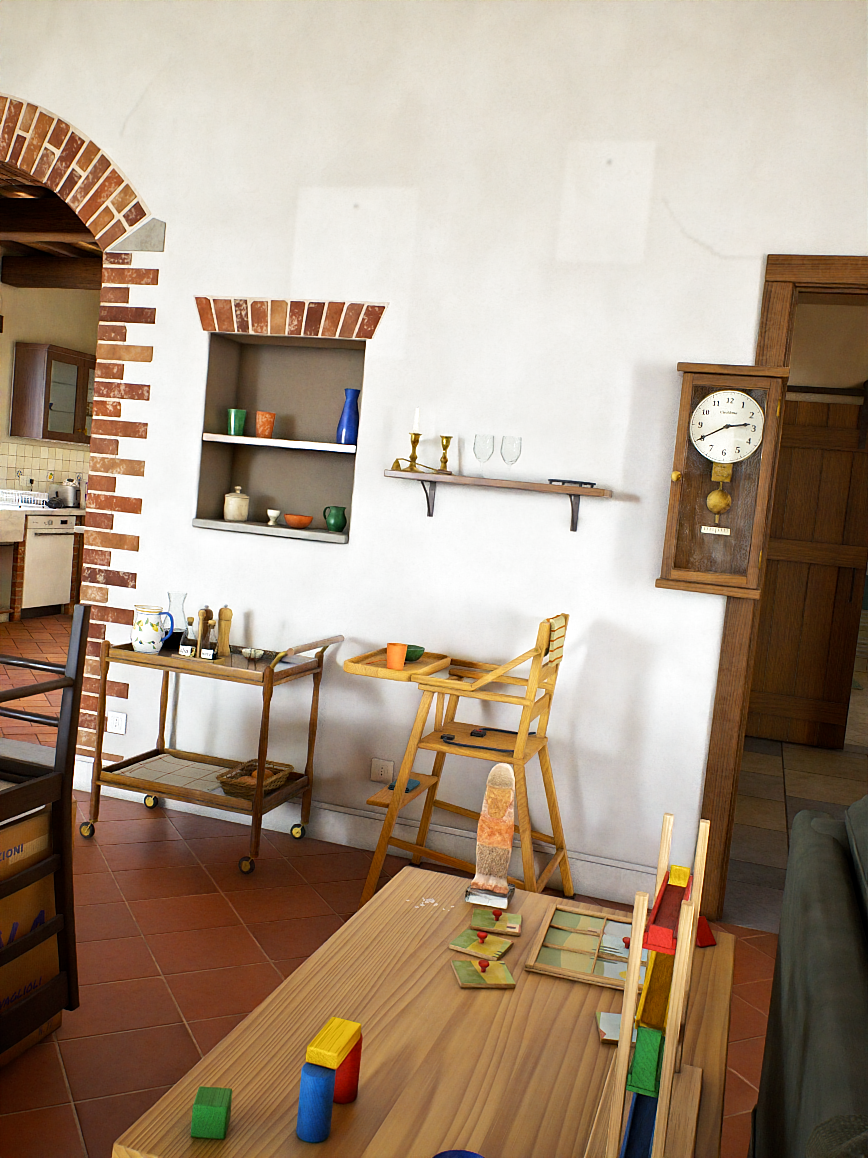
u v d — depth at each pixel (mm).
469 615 3707
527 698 3142
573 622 3593
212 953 2912
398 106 3696
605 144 3482
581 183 3512
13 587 8231
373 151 3733
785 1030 1564
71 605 8906
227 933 3047
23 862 2259
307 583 3894
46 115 4137
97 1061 2336
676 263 3430
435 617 3746
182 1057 2384
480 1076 1371
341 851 3815
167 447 4049
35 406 8666
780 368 3197
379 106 3717
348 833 3877
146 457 4080
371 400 3781
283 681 3532
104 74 4054
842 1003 1195
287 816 3952
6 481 8807
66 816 2319
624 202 3472
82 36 4076
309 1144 1197
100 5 4045
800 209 3306
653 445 3481
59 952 2331
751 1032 2754
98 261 8206
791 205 3313
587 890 3610
